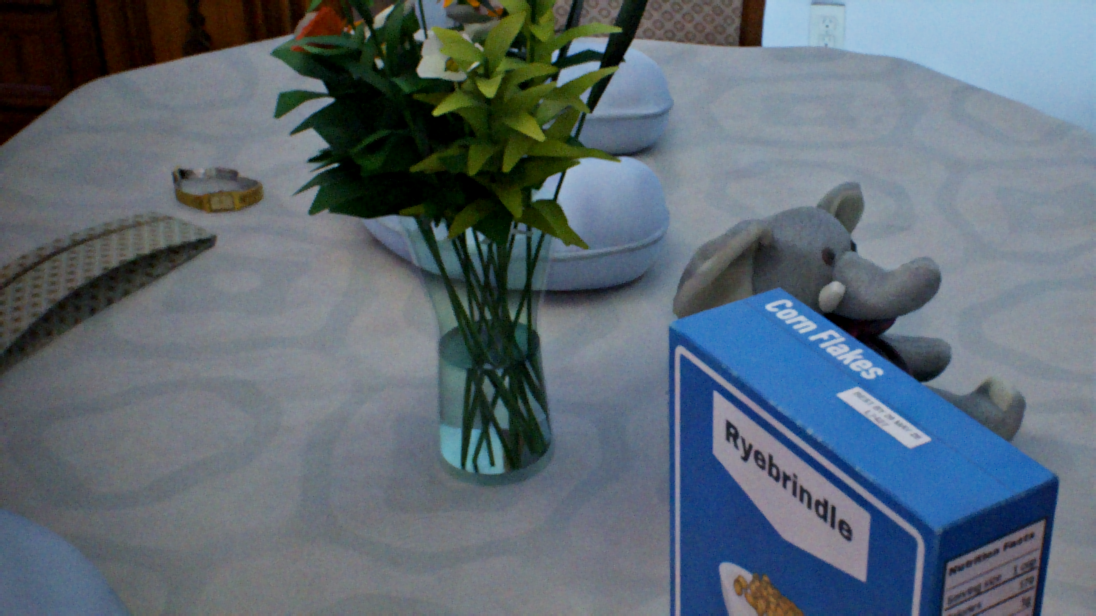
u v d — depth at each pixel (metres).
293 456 1.154
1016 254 1.455
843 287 1.054
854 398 0.691
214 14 2.824
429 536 1.071
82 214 1.507
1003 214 1.531
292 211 1.518
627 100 1.597
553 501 1.109
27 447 1.160
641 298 1.373
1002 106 1.757
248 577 1.031
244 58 1.857
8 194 1.540
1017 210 1.540
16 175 1.570
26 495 1.107
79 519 1.084
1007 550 0.640
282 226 1.489
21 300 1.283
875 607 0.661
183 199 1.520
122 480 1.125
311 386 1.239
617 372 1.263
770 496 0.711
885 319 1.105
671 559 0.815
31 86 2.888
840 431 0.668
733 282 1.068
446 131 0.988
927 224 1.510
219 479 1.127
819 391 0.696
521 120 0.913
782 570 0.719
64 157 1.620
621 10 1.022
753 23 2.209
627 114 1.597
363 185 0.984
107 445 1.163
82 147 1.644
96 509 1.094
